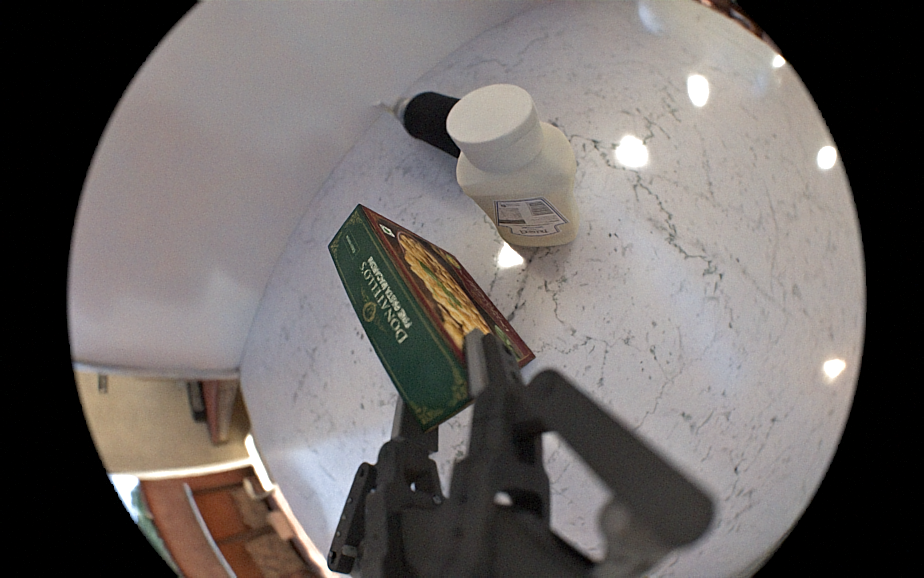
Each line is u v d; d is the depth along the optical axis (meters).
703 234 0.150
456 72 0.299
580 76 0.210
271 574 1.217
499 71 0.263
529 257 0.221
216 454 0.870
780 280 0.099
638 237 0.179
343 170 0.375
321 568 1.784
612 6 0.179
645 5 0.142
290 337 0.386
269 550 1.613
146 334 0.221
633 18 0.163
